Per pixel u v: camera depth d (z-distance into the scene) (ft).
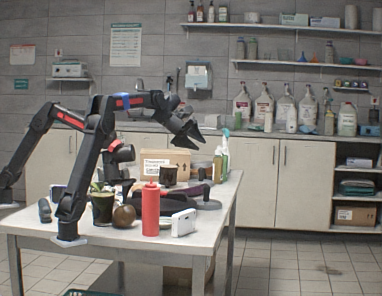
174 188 7.660
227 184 8.075
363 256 12.186
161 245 5.066
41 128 5.826
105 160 5.831
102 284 8.309
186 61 14.520
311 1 14.466
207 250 4.994
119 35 15.528
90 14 15.609
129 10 15.393
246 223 13.623
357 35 14.368
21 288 5.592
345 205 13.767
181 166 8.110
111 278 8.605
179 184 7.967
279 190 13.367
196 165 8.166
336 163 13.915
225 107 15.297
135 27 15.416
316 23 14.012
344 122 13.049
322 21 13.957
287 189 13.329
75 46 15.820
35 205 6.273
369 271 11.114
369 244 13.155
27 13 15.954
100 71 15.786
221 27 14.867
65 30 15.809
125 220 5.410
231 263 9.522
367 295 9.730
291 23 14.109
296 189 13.289
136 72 15.603
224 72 15.169
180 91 15.457
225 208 6.532
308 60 14.714
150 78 15.556
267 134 13.171
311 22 14.048
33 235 5.298
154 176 8.101
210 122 13.606
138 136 13.805
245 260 11.987
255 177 13.428
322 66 14.132
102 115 4.952
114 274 8.802
